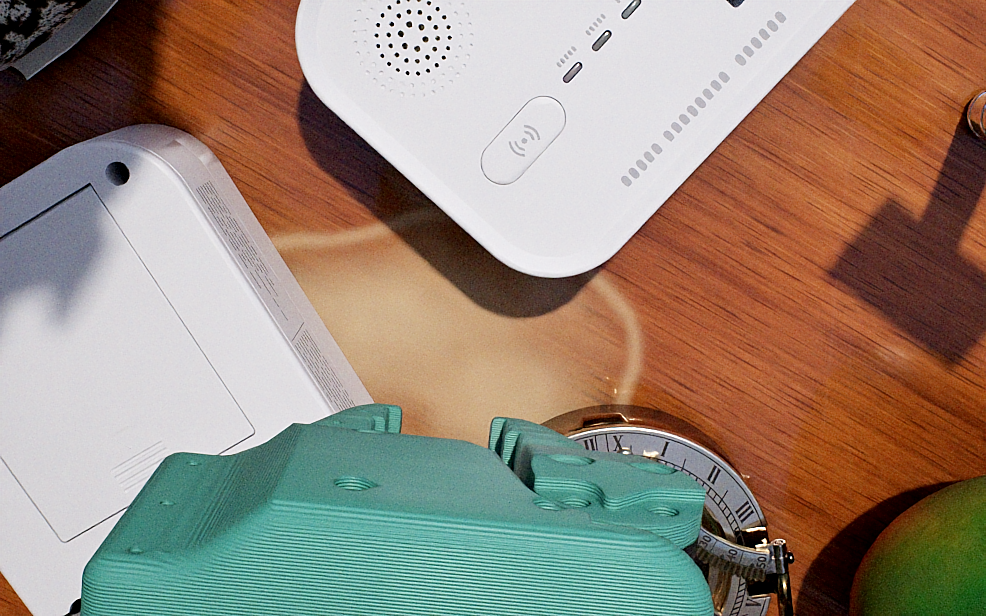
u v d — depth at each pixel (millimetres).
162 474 150
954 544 271
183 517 137
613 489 140
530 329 314
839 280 313
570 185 270
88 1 281
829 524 328
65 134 301
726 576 311
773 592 309
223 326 273
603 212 271
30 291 270
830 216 309
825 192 308
